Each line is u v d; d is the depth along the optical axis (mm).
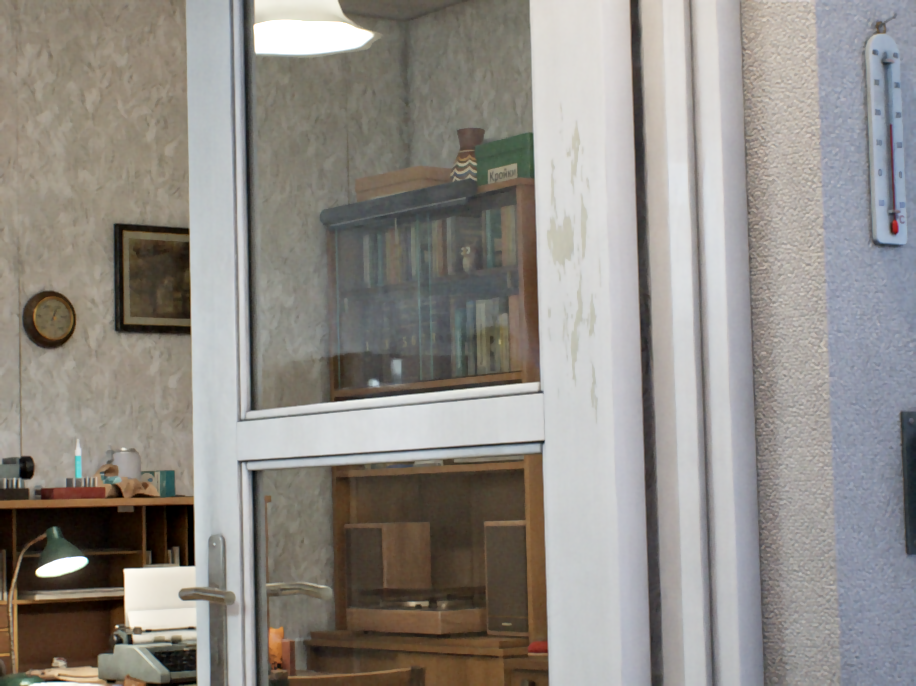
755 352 2216
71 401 5901
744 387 2206
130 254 6029
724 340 2201
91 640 5871
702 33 2236
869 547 2154
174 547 5855
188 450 6110
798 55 2179
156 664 5142
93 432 5935
